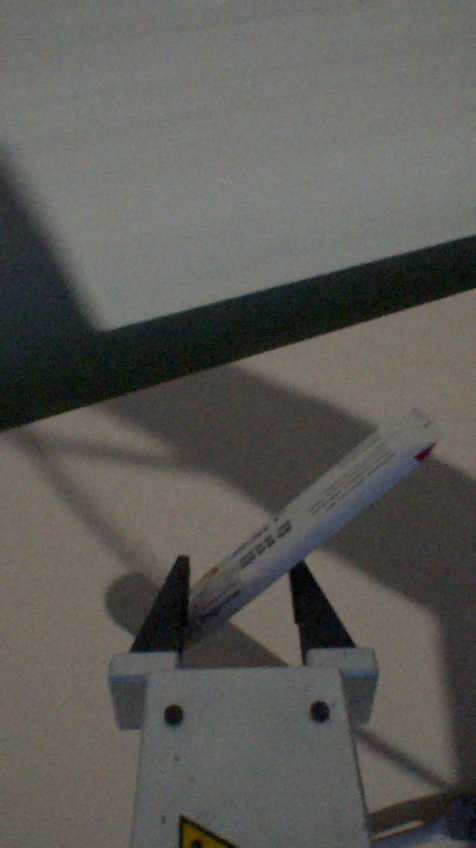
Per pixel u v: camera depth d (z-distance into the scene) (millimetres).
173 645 251
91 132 451
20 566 483
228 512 521
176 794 188
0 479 506
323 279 757
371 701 246
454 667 497
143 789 189
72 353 701
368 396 580
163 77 432
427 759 469
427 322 620
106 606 480
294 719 207
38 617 471
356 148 569
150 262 607
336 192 615
